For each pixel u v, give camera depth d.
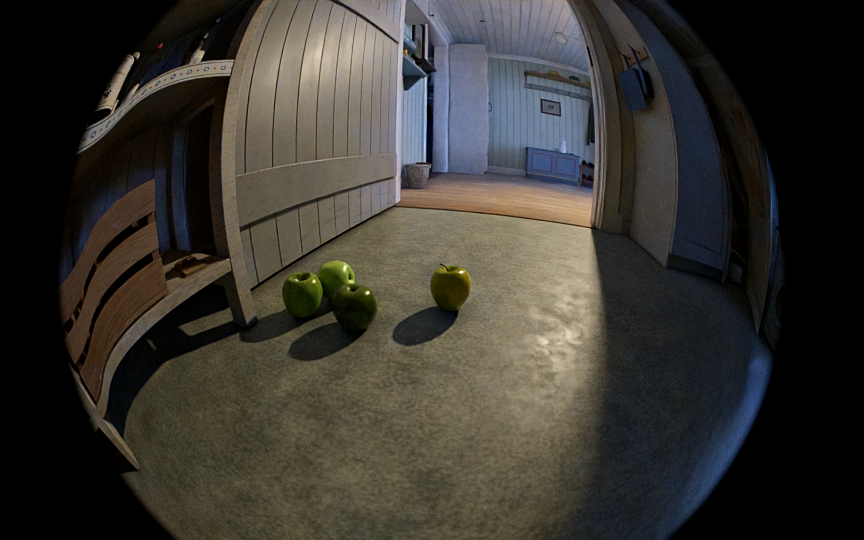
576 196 2.405
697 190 0.588
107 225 0.103
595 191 1.215
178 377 0.294
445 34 2.769
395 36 1.010
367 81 0.929
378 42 0.911
